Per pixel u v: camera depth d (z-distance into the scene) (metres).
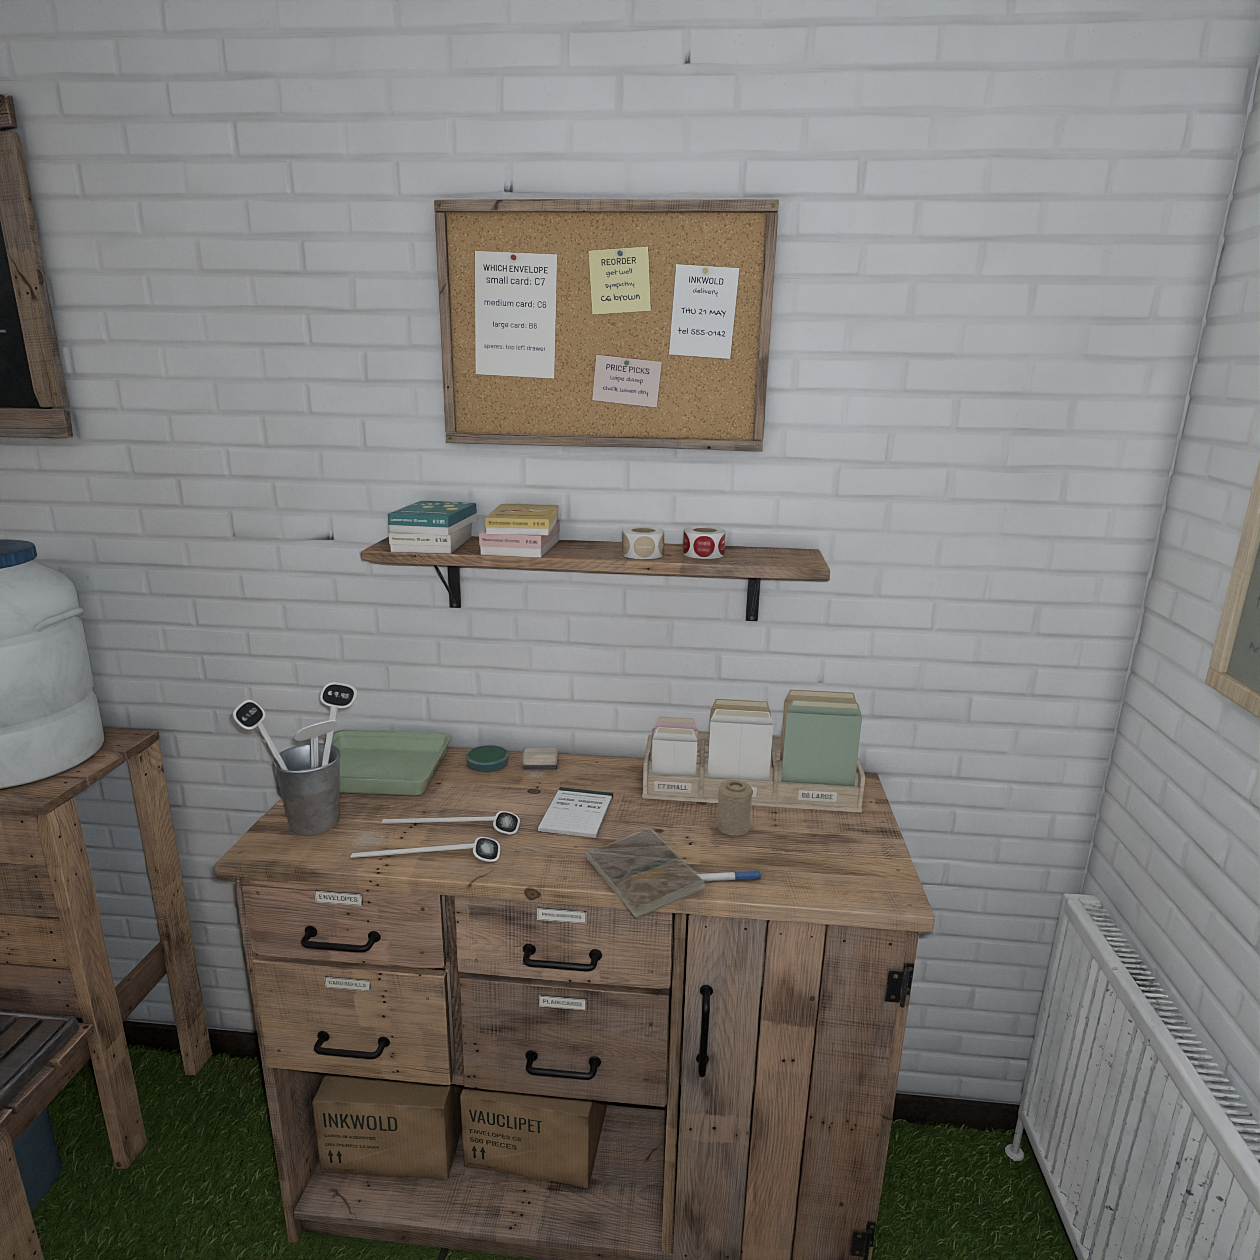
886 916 1.251
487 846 1.391
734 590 1.622
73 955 1.622
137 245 1.535
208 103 1.448
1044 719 1.634
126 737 1.787
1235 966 1.242
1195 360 1.421
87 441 1.663
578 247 1.449
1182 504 1.436
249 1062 2.090
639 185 1.422
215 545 1.699
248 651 1.767
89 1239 1.655
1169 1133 1.232
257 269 1.525
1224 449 1.325
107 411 1.639
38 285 1.550
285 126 1.447
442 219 1.450
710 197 1.418
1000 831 1.716
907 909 1.262
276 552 1.692
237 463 1.642
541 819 1.494
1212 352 1.369
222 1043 2.091
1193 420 1.413
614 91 1.382
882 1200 1.758
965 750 1.674
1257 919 1.198
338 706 1.473
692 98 1.373
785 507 1.560
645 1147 1.766
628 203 1.413
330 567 1.688
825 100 1.356
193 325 1.568
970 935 1.798
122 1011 1.795
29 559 1.575
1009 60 1.315
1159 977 1.442
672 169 1.409
